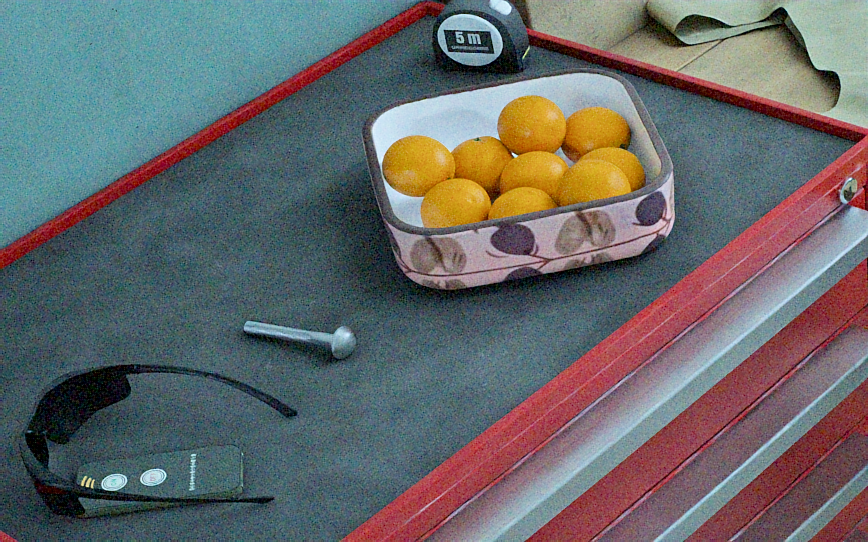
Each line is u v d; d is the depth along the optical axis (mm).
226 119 1595
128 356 1362
